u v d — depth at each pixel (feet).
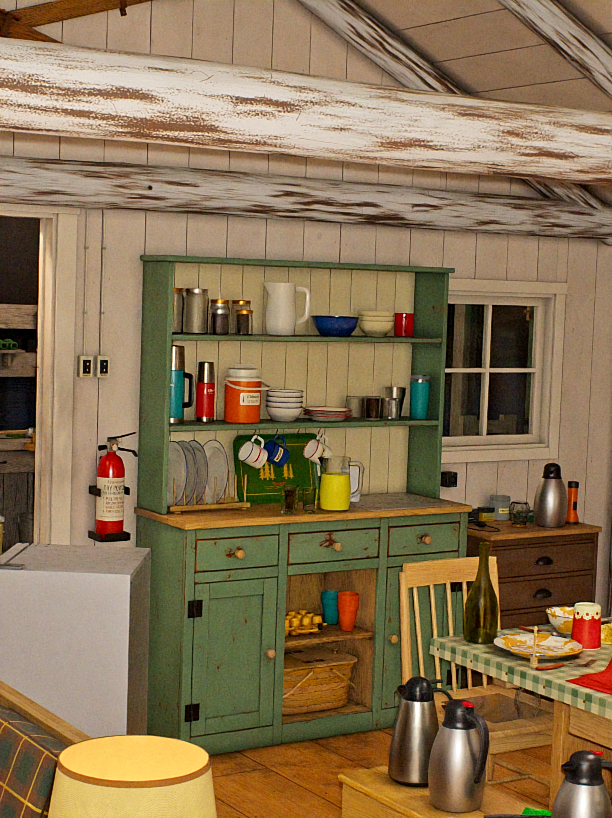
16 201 17.873
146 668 16.861
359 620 20.269
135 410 19.236
